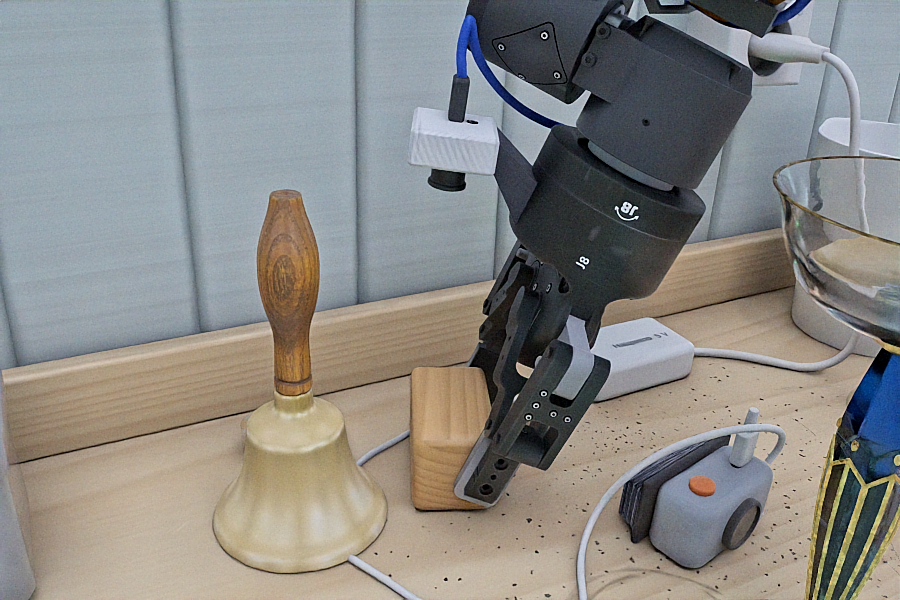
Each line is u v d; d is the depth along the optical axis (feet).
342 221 1.515
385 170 1.514
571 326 1.105
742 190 1.997
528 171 1.121
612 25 1.040
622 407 1.591
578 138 1.157
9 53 1.149
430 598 1.122
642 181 1.084
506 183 1.111
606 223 1.056
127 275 1.363
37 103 1.193
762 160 1.988
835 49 1.961
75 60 1.195
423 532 1.245
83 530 1.213
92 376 1.349
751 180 1.998
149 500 1.284
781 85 1.742
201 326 1.480
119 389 1.381
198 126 1.321
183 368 1.423
